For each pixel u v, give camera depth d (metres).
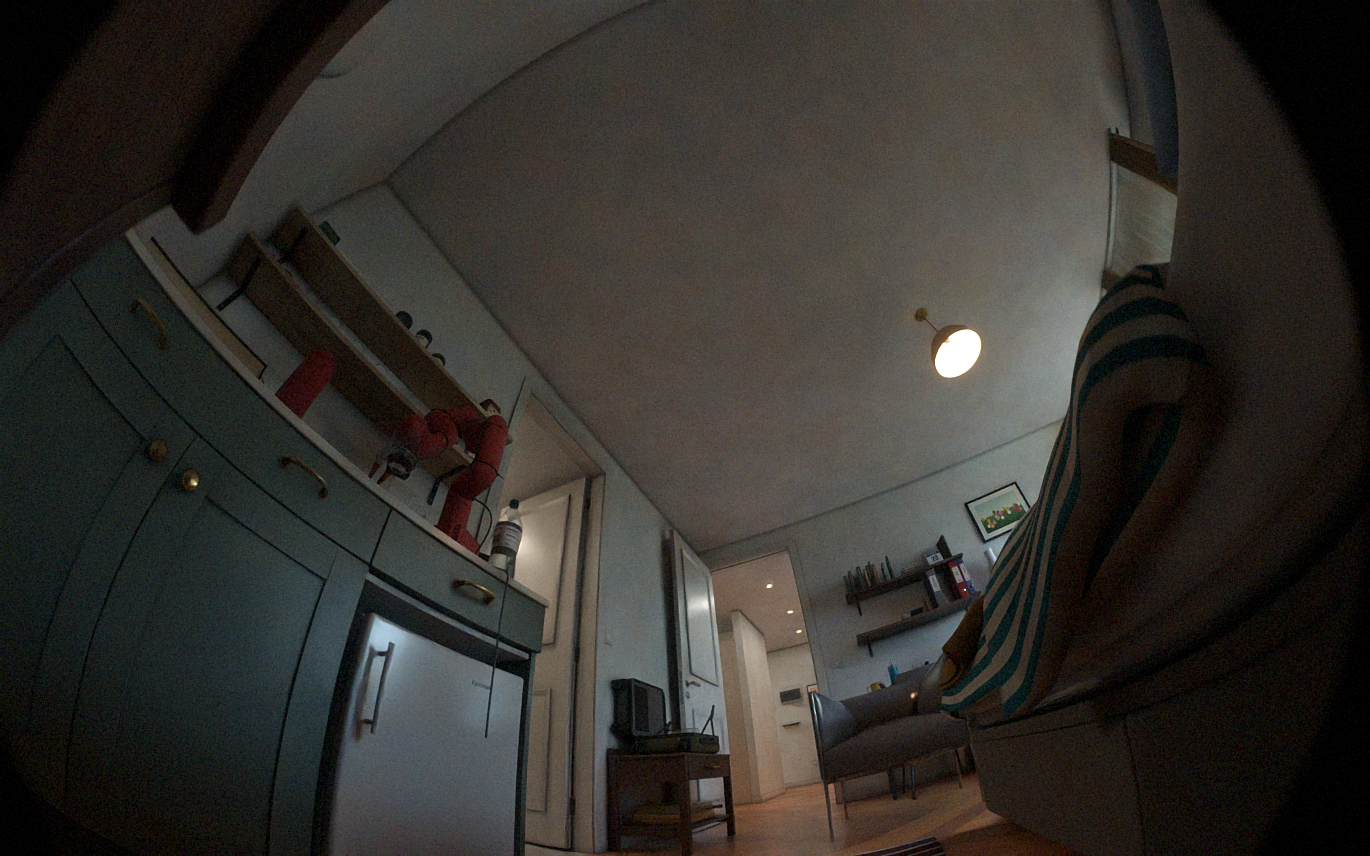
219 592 0.364
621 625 2.429
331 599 0.549
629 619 2.545
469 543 0.996
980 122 1.310
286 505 0.521
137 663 0.193
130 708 0.153
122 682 0.156
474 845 0.544
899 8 0.940
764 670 5.347
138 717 0.159
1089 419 0.190
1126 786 0.176
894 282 2.131
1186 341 0.106
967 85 1.169
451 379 1.489
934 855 0.621
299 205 0.878
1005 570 0.462
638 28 1.162
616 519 2.881
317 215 1.134
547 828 1.471
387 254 1.516
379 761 0.487
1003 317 2.236
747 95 1.413
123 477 0.240
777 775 4.272
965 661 0.729
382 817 0.428
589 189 1.757
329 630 0.523
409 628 0.849
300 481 0.560
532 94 1.365
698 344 2.472
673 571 3.244
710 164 1.683
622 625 2.440
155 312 0.299
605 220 1.885
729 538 4.098
